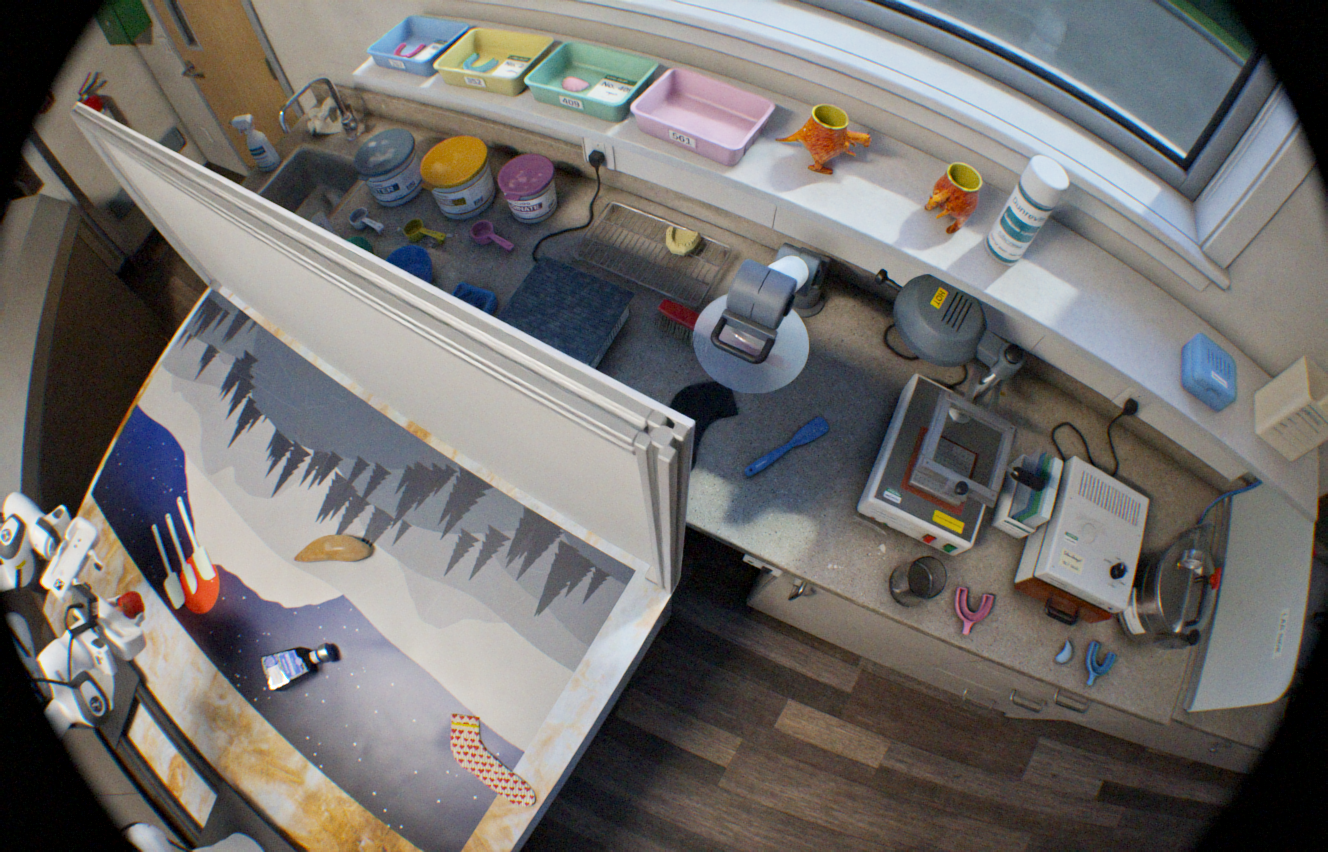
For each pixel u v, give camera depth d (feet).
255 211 1.829
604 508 3.049
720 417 4.005
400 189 4.608
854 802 5.499
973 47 2.716
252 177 5.061
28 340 3.990
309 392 4.512
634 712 5.972
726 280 4.415
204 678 3.563
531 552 4.049
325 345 3.797
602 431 1.555
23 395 3.776
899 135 3.143
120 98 6.231
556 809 5.525
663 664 6.174
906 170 3.076
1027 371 4.123
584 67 3.392
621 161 4.311
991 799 5.364
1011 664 3.337
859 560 3.648
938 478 3.052
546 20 3.519
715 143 2.901
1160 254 2.621
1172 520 3.639
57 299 4.612
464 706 3.633
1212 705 2.730
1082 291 2.793
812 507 3.783
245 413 4.445
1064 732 5.599
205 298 4.929
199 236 3.410
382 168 4.362
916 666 5.083
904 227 2.916
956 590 3.529
